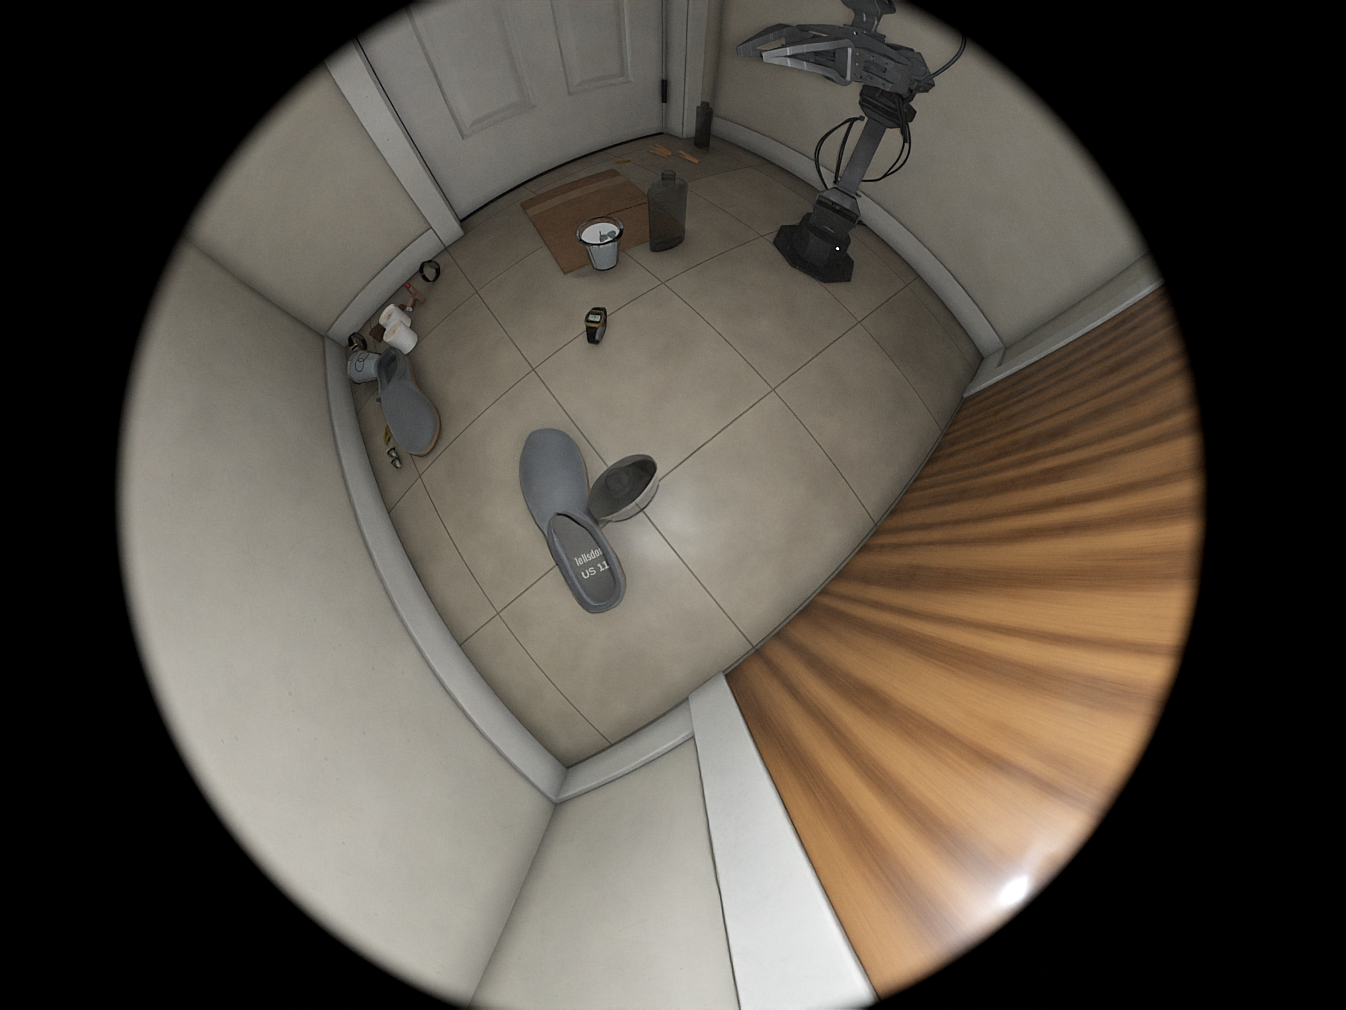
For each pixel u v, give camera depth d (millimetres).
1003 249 271
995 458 281
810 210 580
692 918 84
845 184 353
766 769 213
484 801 248
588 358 516
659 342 519
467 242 571
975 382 481
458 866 126
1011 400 308
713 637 460
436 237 521
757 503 485
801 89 299
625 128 574
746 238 556
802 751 207
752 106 449
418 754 229
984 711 99
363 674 241
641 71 351
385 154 205
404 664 322
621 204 569
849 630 318
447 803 201
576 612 466
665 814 232
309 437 337
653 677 453
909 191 382
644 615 465
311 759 91
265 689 88
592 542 464
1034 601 116
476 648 456
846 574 436
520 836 234
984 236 296
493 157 457
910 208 423
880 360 519
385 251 439
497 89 246
